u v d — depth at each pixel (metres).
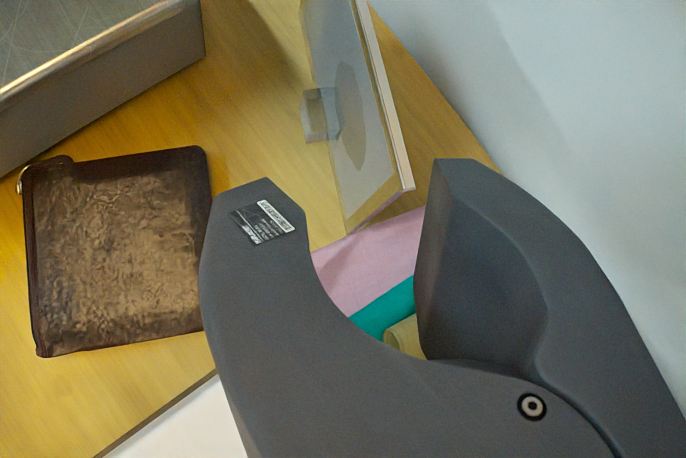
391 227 0.329
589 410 0.076
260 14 0.364
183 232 0.295
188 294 0.287
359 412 0.076
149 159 0.302
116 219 0.288
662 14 0.218
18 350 0.279
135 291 0.281
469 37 0.342
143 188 0.296
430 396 0.078
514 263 0.108
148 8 0.236
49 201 0.282
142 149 0.323
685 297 0.306
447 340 0.151
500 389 0.079
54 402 0.277
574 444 0.072
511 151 0.378
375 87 0.222
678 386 0.360
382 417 0.076
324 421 0.075
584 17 0.255
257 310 0.092
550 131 0.330
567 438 0.073
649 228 0.302
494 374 0.081
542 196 0.378
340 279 0.321
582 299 0.094
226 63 0.350
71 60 0.225
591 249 0.363
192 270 0.291
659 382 0.080
